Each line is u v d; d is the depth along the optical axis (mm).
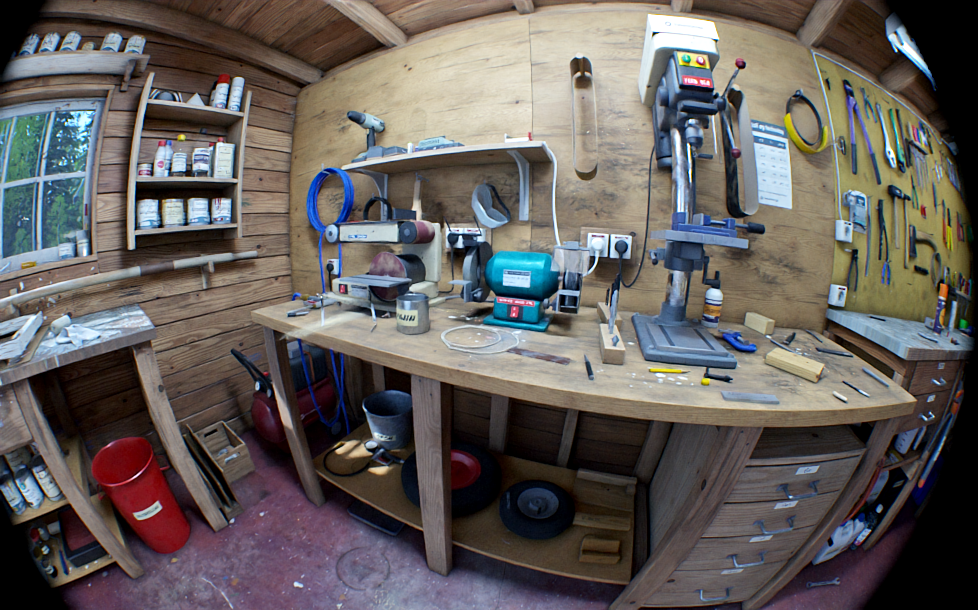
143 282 864
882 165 318
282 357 884
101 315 612
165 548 471
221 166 1034
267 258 1517
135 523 405
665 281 887
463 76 1049
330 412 1499
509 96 994
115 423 667
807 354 467
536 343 673
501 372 529
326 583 651
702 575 415
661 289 897
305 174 1504
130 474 565
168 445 614
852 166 420
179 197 983
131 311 712
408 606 619
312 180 1484
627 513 801
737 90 559
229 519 782
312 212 1439
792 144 575
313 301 947
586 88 876
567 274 750
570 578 714
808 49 392
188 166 991
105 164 588
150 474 538
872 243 430
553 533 734
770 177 651
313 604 552
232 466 1010
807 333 613
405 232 892
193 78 858
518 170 1036
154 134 778
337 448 1165
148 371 586
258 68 1174
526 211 1048
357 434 1283
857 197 438
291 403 916
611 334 627
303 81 1396
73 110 355
